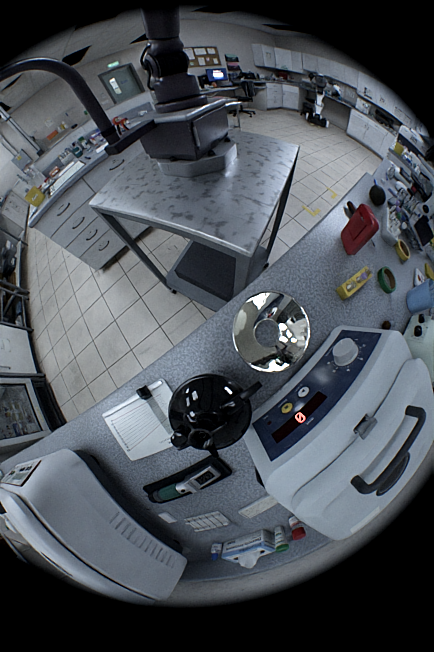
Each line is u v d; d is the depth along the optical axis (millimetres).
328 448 94
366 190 274
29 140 537
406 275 193
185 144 281
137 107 807
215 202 331
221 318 307
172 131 255
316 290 273
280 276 298
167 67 111
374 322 216
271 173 321
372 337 127
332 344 193
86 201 913
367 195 271
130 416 291
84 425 315
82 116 2162
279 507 159
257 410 219
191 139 261
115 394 318
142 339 1305
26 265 2210
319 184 1264
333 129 1502
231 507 189
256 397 256
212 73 1157
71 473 183
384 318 208
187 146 285
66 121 2020
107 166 802
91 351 1396
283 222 1263
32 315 1791
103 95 1870
